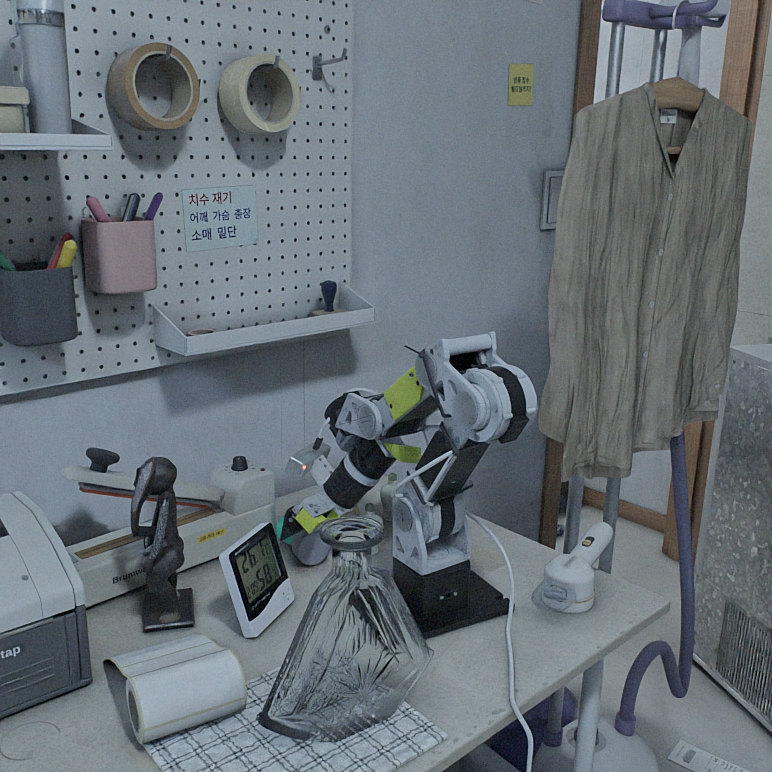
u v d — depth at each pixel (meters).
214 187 1.176
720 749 1.891
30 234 1.018
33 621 0.838
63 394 1.112
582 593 1.053
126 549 1.076
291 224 1.281
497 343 1.729
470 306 1.644
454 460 0.947
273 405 1.360
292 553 1.196
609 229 1.204
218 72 1.142
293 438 1.405
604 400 1.322
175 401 1.232
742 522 1.977
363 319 1.312
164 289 1.158
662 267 1.320
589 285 1.200
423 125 1.452
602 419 1.332
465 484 1.015
